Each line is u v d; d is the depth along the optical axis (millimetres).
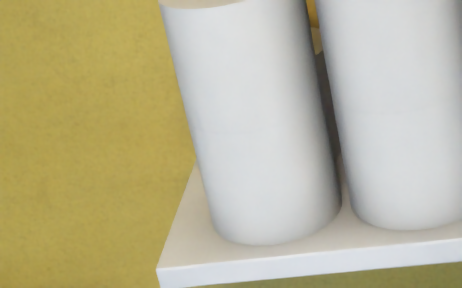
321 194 799
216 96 752
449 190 764
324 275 1095
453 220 775
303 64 760
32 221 1117
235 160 773
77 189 1090
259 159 769
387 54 717
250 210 790
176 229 855
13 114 1060
